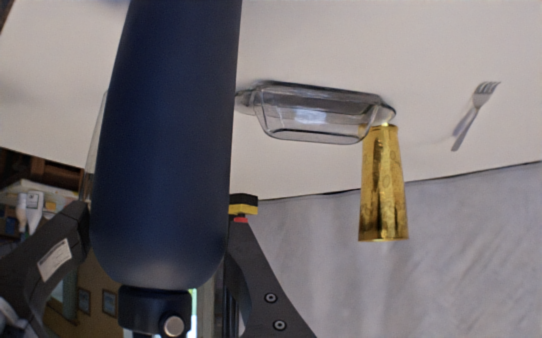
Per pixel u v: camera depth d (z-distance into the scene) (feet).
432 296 2.434
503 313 2.002
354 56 1.069
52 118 1.619
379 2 0.808
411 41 0.956
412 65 1.086
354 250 3.005
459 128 1.589
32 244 0.464
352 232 3.066
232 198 3.424
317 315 3.063
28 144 2.078
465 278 2.327
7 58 1.025
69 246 0.518
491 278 2.160
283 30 0.961
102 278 10.467
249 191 3.308
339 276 3.075
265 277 0.490
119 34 0.965
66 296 11.323
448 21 0.836
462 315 2.256
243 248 0.535
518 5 0.700
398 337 2.533
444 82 1.170
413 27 0.889
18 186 4.510
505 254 2.121
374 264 2.873
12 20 0.822
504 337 1.932
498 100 1.251
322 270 3.176
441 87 1.209
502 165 2.216
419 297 2.480
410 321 2.477
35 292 0.433
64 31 0.920
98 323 10.226
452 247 2.479
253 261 0.514
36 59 1.058
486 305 2.130
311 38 0.992
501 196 2.249
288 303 0.454
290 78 1.234
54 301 13.189
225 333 3.475
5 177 8.804
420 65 1.079
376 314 2.740
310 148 2.000
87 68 1.152
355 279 2.925
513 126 1.500
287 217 3.551
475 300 2.209
